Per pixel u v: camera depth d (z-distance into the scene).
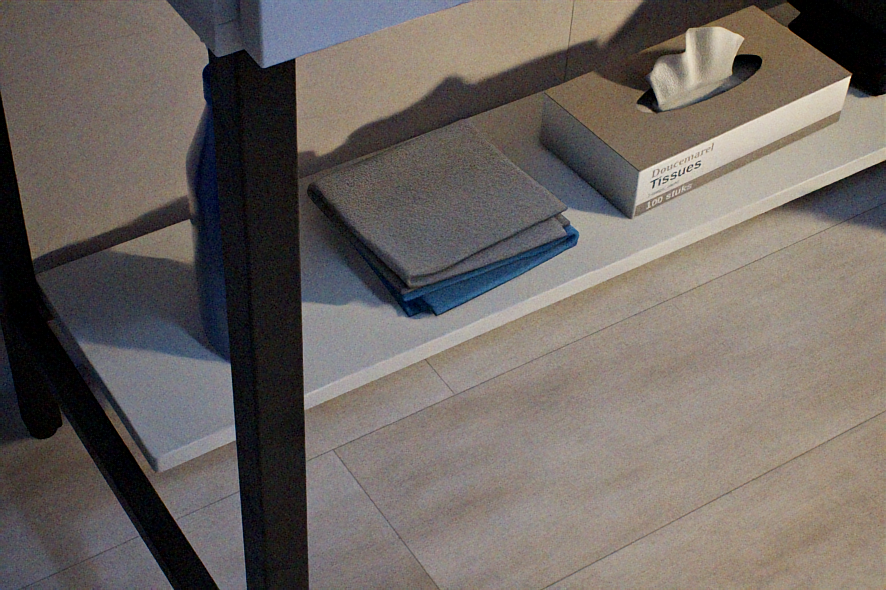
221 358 1.103
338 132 1.316
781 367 1.339
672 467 1.256
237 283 0.668
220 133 0.619
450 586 1.165
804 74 1.289
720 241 1.448
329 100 1.287
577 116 1.235
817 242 1.454
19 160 1.152
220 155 0.628
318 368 1.100
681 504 1.230
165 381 1.085
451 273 1.133
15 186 1.071
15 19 1.076
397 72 1.311
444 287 1.148
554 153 1.278
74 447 1.240
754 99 1.261
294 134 0.617
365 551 1.183
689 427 1.286
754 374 1.332
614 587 1.171
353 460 1.245
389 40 1.283
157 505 1.030
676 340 1.356
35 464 1.227
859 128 1.323
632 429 1.282
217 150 0.629
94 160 1.191
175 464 1.051
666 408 1.300
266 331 0.681
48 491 1.209
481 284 1.154
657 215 1.232
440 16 1.298
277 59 0.563
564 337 1.352
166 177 1.242
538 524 1.209
